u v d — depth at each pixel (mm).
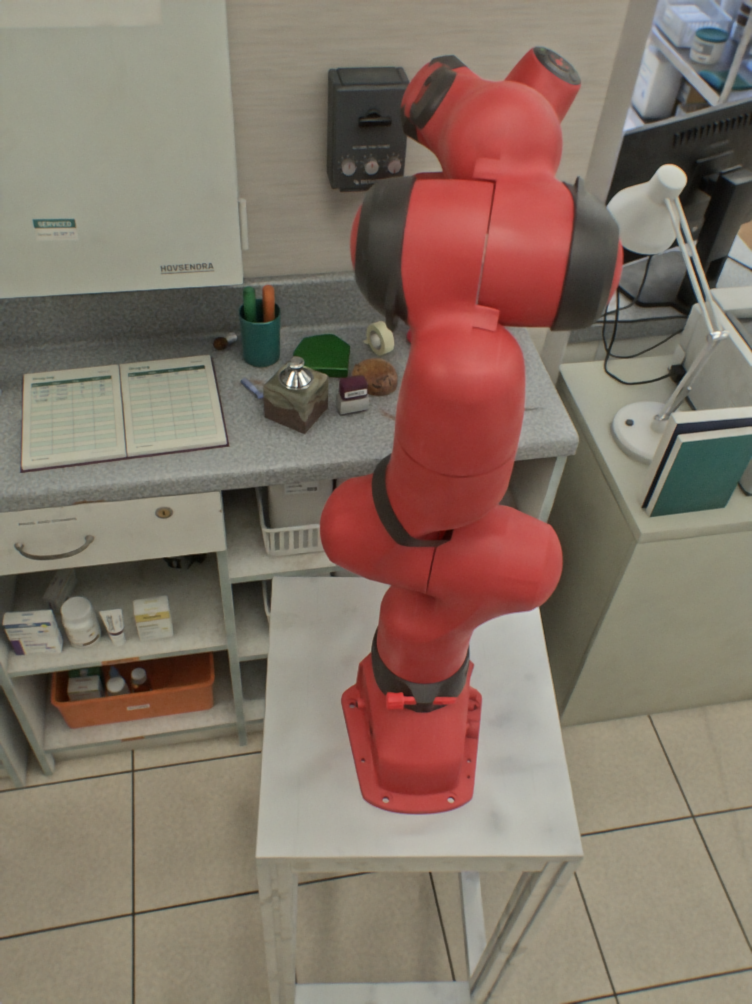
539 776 1128
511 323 726
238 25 1218
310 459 1368
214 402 1426
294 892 1688
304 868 1076
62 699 1894
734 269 2072
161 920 1773
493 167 720
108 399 1418
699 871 1893
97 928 1758
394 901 1819
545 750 1152
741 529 1615
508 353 698
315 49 1259
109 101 1025
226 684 2007
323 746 1140
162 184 1108
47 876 1818
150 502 1357
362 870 1085
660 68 3638
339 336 1574
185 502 1372
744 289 1729
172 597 1785
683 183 1521
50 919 1765
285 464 1359
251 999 1689
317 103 1315
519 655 1247
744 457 1518
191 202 1133
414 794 1091
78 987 1689
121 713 1901
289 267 1511
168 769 1982
